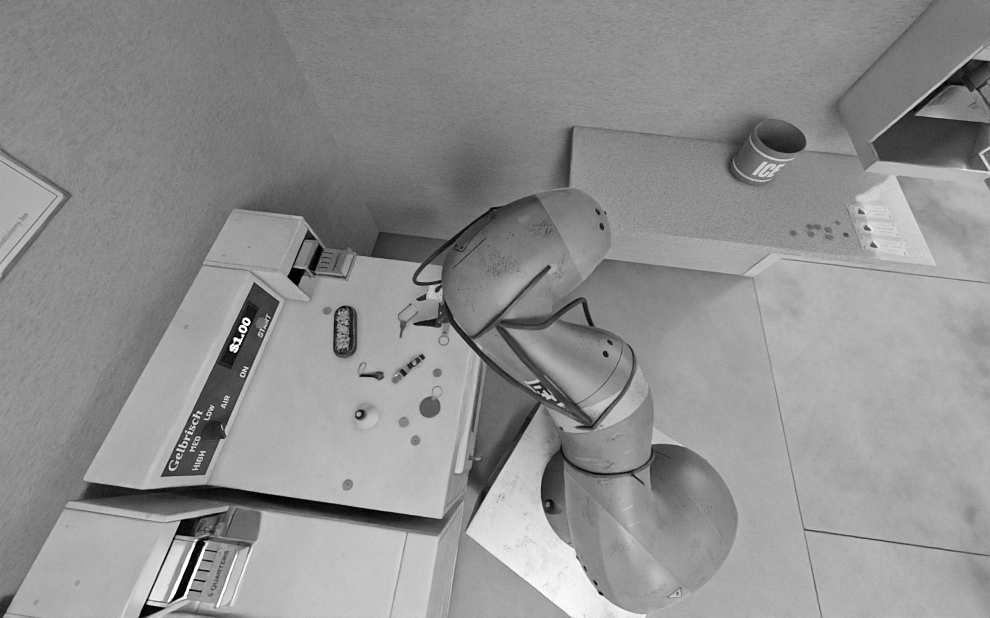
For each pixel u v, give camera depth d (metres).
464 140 1.514
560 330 0.397
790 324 2.029
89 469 0.675
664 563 0.405
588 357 0.393
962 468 1.725
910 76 0.953
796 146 1.187
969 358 1.967
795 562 1.548
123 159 0.775
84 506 0.650
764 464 1.713
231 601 0.659
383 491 0.821
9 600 0.678
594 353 0.397
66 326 0.712
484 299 0.371
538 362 0.388
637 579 0.409
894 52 1.005
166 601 0.627
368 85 1.340
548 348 0.386
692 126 1.323
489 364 0.392
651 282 2.125
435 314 1.011
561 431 0.442
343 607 0.730
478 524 0.795
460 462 0.977
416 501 0.814
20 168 0.615
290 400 0.902
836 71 1.097
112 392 0.812
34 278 0.655
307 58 1.275
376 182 1.825
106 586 0.602
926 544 1.588
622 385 0.394
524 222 0.366
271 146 1.214
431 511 0.806
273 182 1.245
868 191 1.267
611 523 0.411
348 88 1.362
